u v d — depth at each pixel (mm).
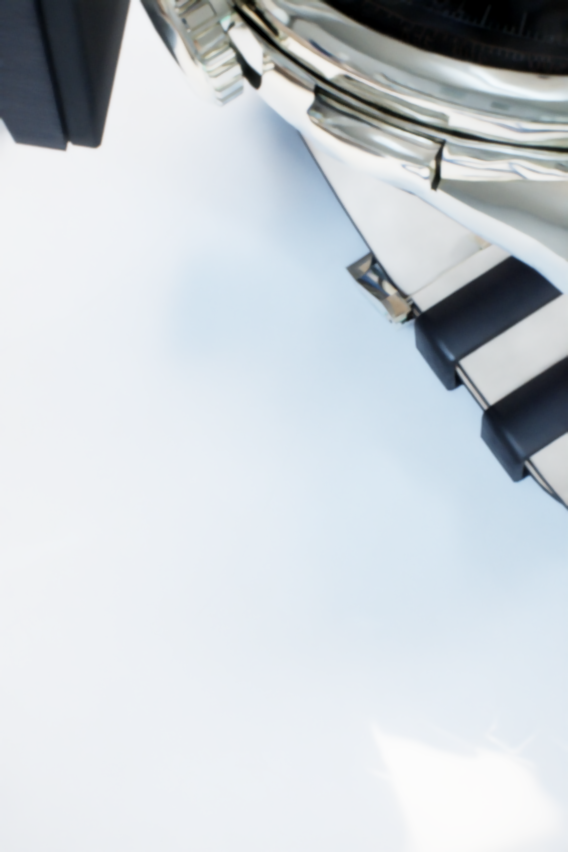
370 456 94
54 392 100
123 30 68
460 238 95
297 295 100
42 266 104
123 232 104
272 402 97
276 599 92
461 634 89
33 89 61
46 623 94
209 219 103
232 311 100
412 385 96
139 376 99
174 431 97
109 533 95
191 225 103
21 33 56
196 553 94
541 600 89
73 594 94
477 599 90
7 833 89
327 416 96
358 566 92
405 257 95
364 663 89
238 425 97
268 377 98
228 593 92
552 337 89
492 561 90
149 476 96
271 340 99
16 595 95
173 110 107
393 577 91
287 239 101
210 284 101
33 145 66
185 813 88
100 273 103
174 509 95
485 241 93
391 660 89
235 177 104
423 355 95
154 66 109
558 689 87
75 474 97
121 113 108
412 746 87
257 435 96
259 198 103
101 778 89
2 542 96
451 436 94
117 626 93
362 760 87
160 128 107
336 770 87
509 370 89
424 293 92
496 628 89
